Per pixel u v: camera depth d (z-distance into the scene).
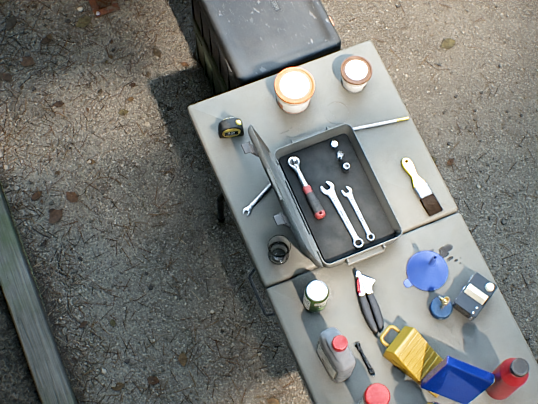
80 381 3.590
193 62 4.033
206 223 3.802
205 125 3.116
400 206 3.038
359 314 2.922
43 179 3.849
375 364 2.873
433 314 2.903
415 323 2.916
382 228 2.982
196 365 3.618
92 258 3.746
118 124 3.934
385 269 2.970
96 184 3.847
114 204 3.817
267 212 3.023
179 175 3.862
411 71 4.039
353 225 2.983
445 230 3.015
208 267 3.744
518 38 4.101
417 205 3.041
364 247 2.960
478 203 3.853
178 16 4.103
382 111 3.145
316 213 2.970
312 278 2.956
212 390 3.589
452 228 3.018
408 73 4.036
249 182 3.055
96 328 3.656
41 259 3.741
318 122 3.128
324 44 3.392
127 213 3.809
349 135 3.084
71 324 3.660
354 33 4.089
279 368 3.621
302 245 2.673
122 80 3.999
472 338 2.905
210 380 3.601
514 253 3.787
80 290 3.704
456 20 4.123
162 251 3.757
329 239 2.966
